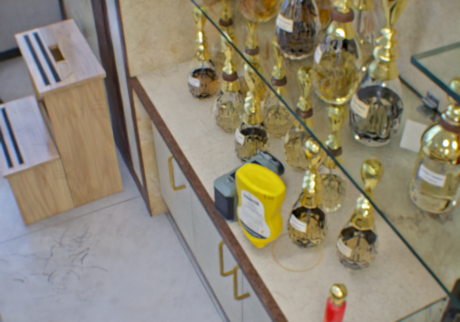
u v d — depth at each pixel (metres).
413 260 1.162
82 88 1.772
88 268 1.861
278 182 1.059
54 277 1.835
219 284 1.591
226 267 1.465
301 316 1.077
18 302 1.766
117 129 2.112
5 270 1.855
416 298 1.097
